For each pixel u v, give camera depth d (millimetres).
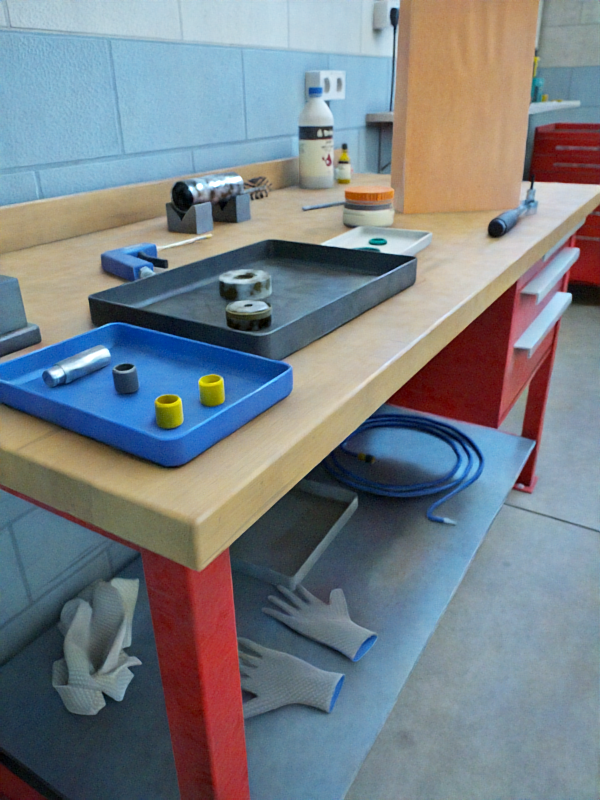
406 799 1097
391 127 2170
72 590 1343
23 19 986
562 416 2356
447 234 1098
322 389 539
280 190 1617
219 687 536
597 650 1379
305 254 904
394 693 1092
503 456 1785
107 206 1178
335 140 1870
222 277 771
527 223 1174
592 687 1294
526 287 1265
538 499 1886
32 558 1231
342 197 1495
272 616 1257
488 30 1172
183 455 425
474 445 1821
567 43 3444
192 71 1317
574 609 1488
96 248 1046
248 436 468
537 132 3240
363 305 707
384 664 1147
